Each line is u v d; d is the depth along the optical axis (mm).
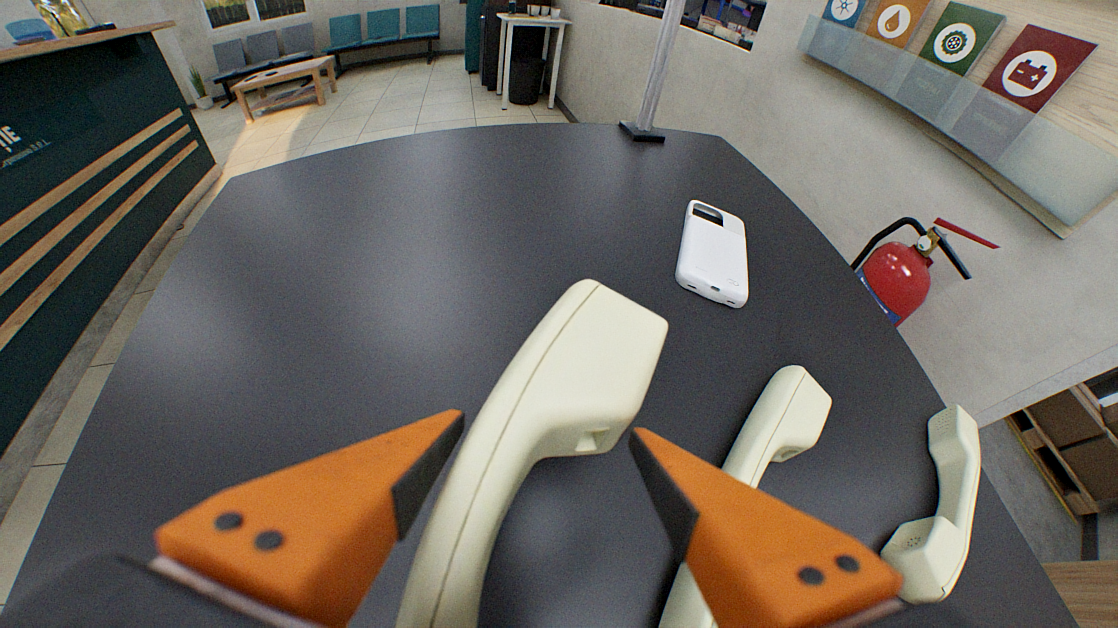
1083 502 716
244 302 221
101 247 705
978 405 355
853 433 232
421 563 67
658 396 238
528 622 133
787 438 179
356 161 381
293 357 204
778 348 282
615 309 134
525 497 182
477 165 394
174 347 175
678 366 256
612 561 163
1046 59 174
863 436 230
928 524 145
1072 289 211
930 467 210
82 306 616
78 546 71
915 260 408
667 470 82
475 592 70
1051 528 715
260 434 162
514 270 292
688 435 221
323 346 216
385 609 121
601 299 137
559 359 114
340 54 3169
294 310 229
